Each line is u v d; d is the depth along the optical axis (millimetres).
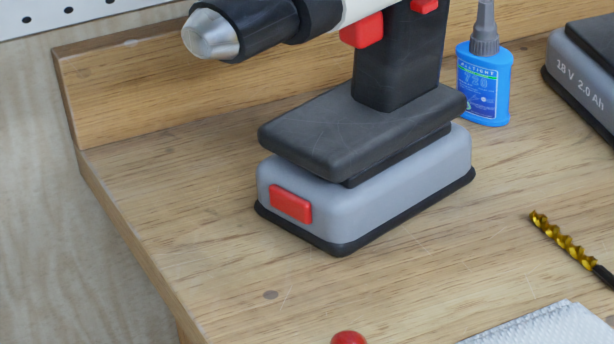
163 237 905
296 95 1023
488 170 946
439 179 902
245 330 836
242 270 877
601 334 812
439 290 856
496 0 1032
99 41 935
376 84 857
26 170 999
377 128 854
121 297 1124
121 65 943
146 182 950
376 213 874
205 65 970
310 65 1007
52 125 980
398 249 887
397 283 863
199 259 887
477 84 962
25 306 1090
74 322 1123
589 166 945
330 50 1004
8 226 1028
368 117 863
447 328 830
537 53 1054
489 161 953
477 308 843
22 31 889
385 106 863
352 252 880
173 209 927
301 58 999
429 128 870
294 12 747
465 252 882
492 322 833
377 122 859
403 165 876
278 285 865
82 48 929
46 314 1105
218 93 992
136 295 1129
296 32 759
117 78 949
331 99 880
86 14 899
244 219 916
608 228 895
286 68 1000
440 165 894
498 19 1046
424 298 851
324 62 1010
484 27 930
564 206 913
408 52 839
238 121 1001
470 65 955
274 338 829
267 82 1002
